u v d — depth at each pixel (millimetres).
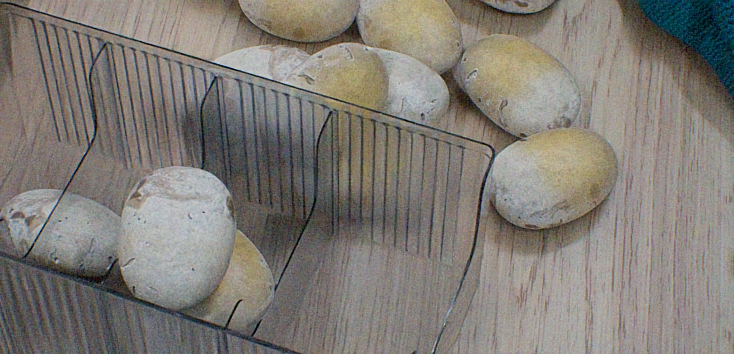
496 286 991
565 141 1007
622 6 1127
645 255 1005
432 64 1059
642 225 1018
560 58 1099
